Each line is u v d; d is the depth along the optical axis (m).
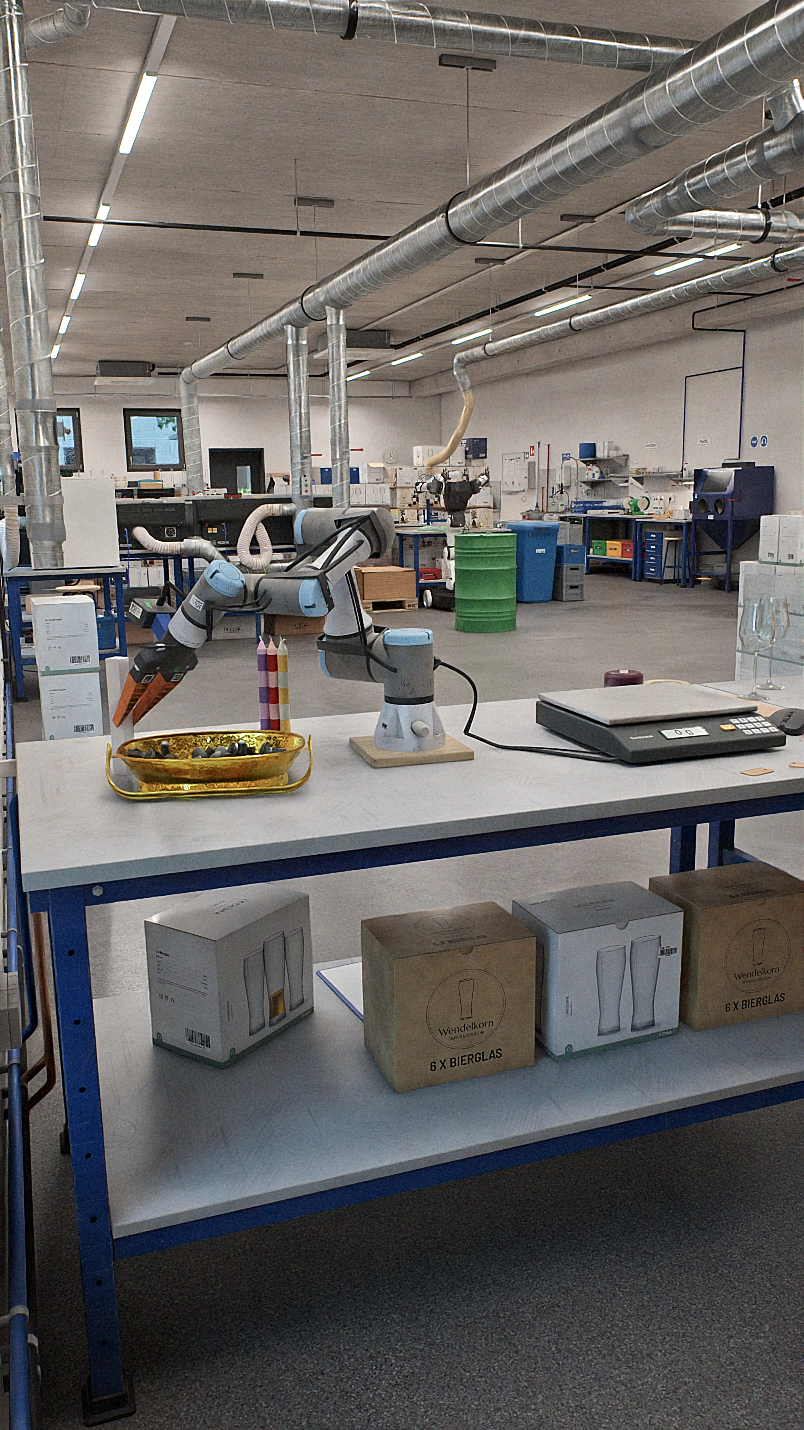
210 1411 1.604
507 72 6.018
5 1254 1.779
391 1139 1.750
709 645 9.118
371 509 1.845
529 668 8.130
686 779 1.780
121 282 11.773
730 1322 1.756
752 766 1.854
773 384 13.366
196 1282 1.867
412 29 3.913
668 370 15.421
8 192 3.583
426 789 1.750
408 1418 1.586
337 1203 1.673
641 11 5.276
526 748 1.984
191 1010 1.985
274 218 9.141
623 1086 1.892
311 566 1.742
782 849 4.015
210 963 1.934
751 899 2.058
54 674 3.739
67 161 7.479
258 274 11.441
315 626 10.351
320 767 1.902
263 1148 1.732
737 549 14.298
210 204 8.660
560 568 12.766
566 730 2.060
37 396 3.721
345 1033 2.094
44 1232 2.001
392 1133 1.766
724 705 2.014
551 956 1.951
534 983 1.932
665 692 2.151
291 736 1.869
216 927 1.974
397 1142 1.742
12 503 3.802
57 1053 2.643
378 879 3.784
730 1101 1.895
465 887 3.692
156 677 1.838
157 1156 1.717
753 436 13.799
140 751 1.814
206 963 1.940
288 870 1.541
